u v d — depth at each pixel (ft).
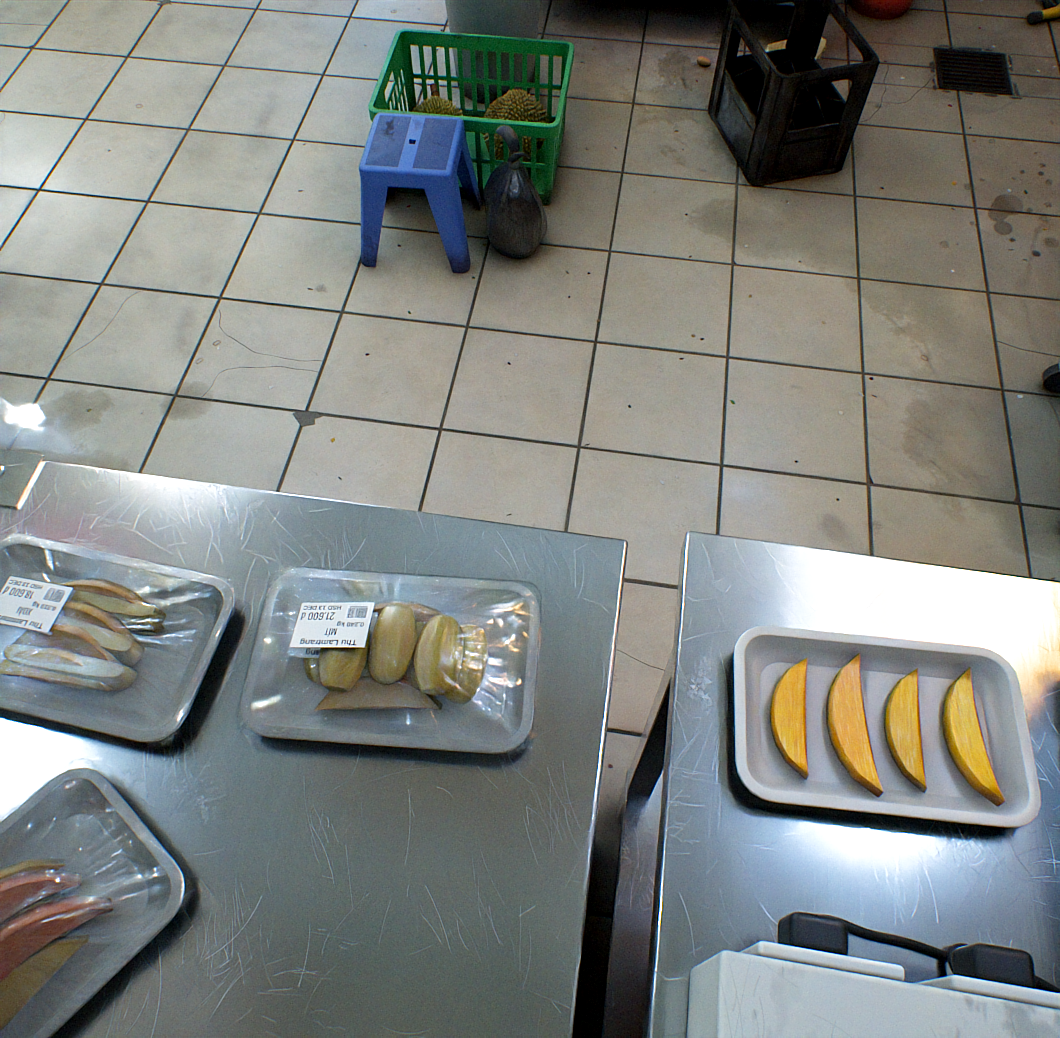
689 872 2.131
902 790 2.214
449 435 6.303
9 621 2.303
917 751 2.216
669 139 7.984
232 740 2.238
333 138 8.030
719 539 2.602
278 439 6.297
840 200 7.548
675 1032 1.960
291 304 6.973
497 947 1.990
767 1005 1.654
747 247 7.262
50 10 9.144
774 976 1.679
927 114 8.143
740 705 2.268
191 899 2.047
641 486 6.068
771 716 2.282
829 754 2.261
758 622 2.465
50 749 2.230
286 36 8.866
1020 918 2.073
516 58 7.901
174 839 2.116
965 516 5.926
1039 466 6.128
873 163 7.792
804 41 7.810
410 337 6.785
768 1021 1.641
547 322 6.853
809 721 2.306
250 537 2.542
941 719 2.306
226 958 1.983
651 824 4.283
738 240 7.305
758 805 2.210
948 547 5.805
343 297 7.007
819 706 2.327
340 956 1.984
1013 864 2.134
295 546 2.526
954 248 7.237
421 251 7.267
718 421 6.349
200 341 6.787
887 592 2.510
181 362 6.675
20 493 2.613
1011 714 2.263
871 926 2.067
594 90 8.368
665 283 7.058
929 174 7.711
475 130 6.960
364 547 2.522
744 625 2.461
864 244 7.270
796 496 6.017
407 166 6.508
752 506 5.979
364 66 8.594
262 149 7.959
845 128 7.373
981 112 8.152
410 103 8.040
